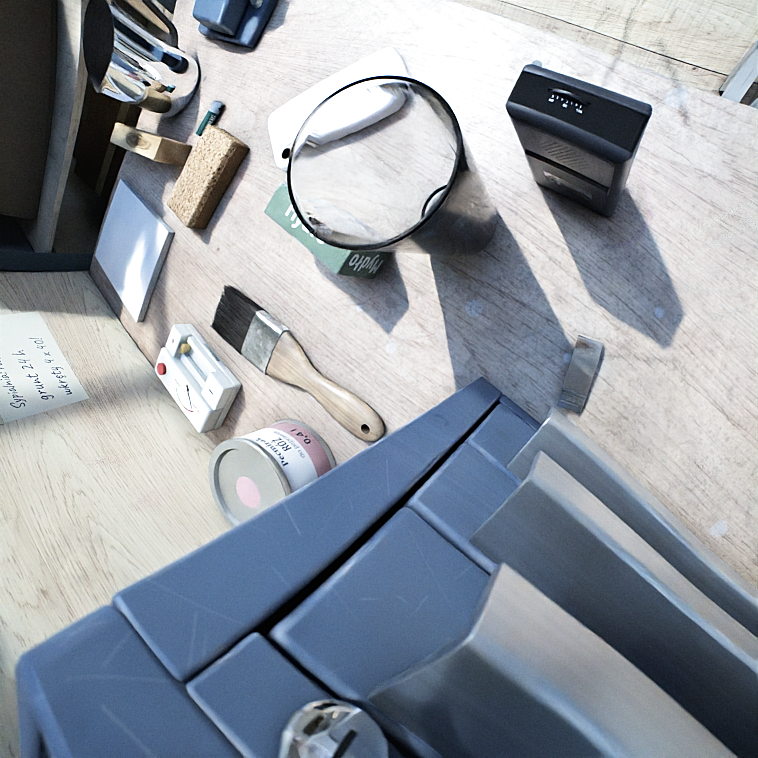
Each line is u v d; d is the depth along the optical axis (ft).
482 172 0.908
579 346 0.859
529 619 0.204
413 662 0.264
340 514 0.365
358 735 0.183
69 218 2.504
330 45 1.013
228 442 1.104
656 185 0.715
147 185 1.528
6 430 0.944
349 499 0.389
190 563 0.243
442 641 0.294
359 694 0.221
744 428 0.703
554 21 2.823
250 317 1.254
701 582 0.496
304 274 1.196
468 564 0.395
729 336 0.696
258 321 1.237
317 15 1.010
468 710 0.184
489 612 0.196
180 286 1.480
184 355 1.428
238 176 1.261
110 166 2.281
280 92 1.128
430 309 1.037
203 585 0.235
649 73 0.664
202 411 1.354
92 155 2.413
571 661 0.186
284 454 1.106
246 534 0.291
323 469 1.200
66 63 1.340
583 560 0.370
